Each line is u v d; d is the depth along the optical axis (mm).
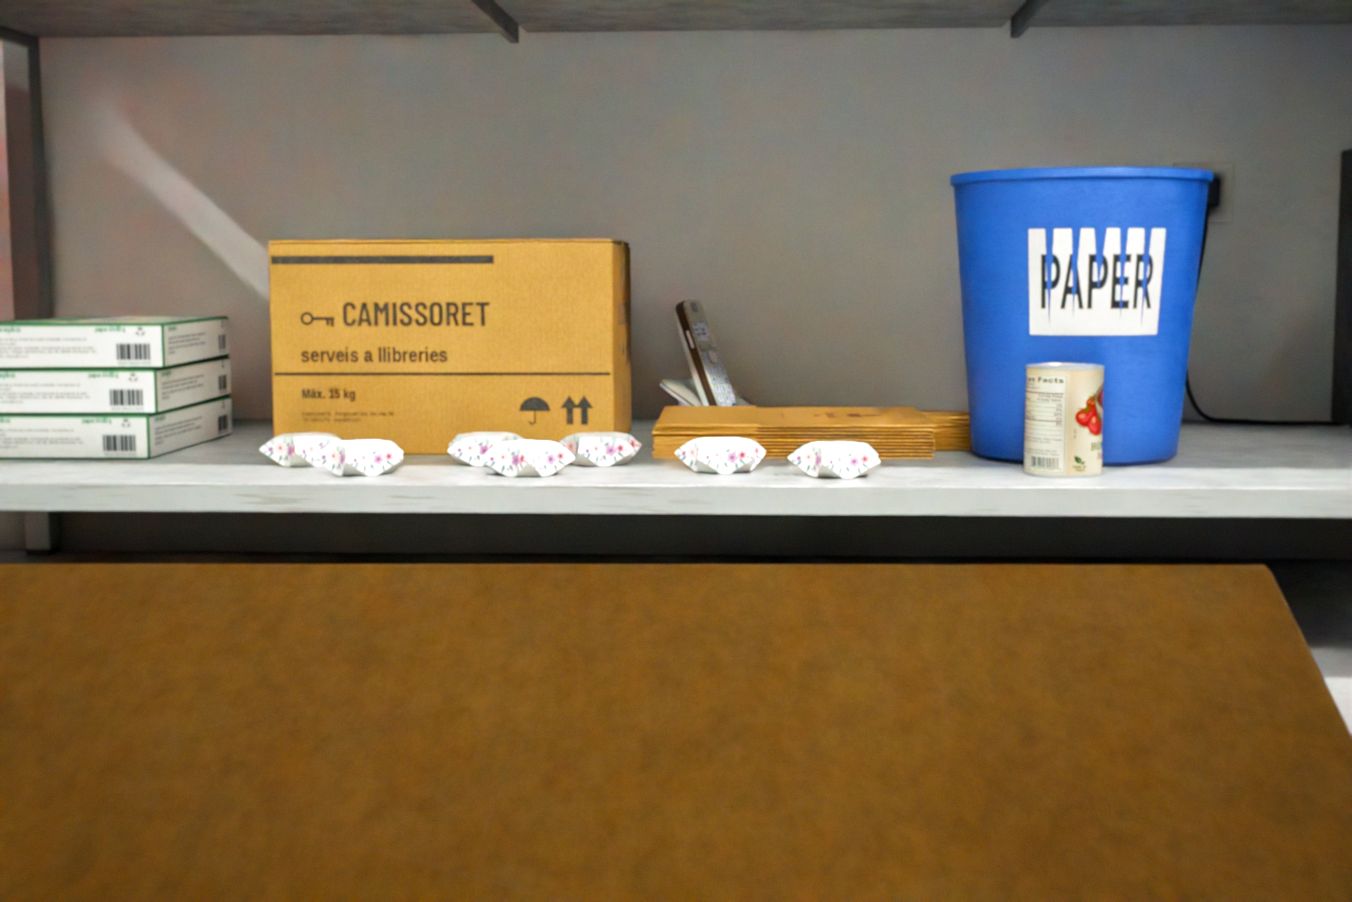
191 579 227
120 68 2460
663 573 227
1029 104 2393
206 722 202
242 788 192
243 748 198
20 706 205
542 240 1945
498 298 1953
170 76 2457
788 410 2128
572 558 2448
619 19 2236
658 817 187
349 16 2203
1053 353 1818
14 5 2104
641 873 179
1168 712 201
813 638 215
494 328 1957
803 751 196
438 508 1713
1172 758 194
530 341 1957
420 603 222
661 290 2451
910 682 207
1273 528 2421
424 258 1951
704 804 188
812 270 2436
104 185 2480
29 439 1940
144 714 203
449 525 2488
